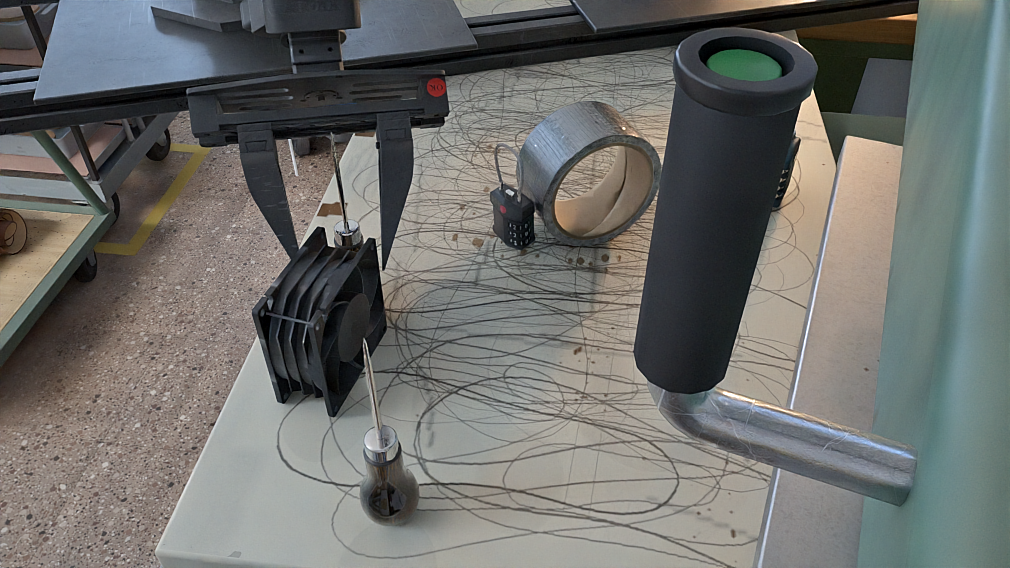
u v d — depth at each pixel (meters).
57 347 1.872
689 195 0.231
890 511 0.299
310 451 0.480
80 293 2.003
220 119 0.476
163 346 1.876
